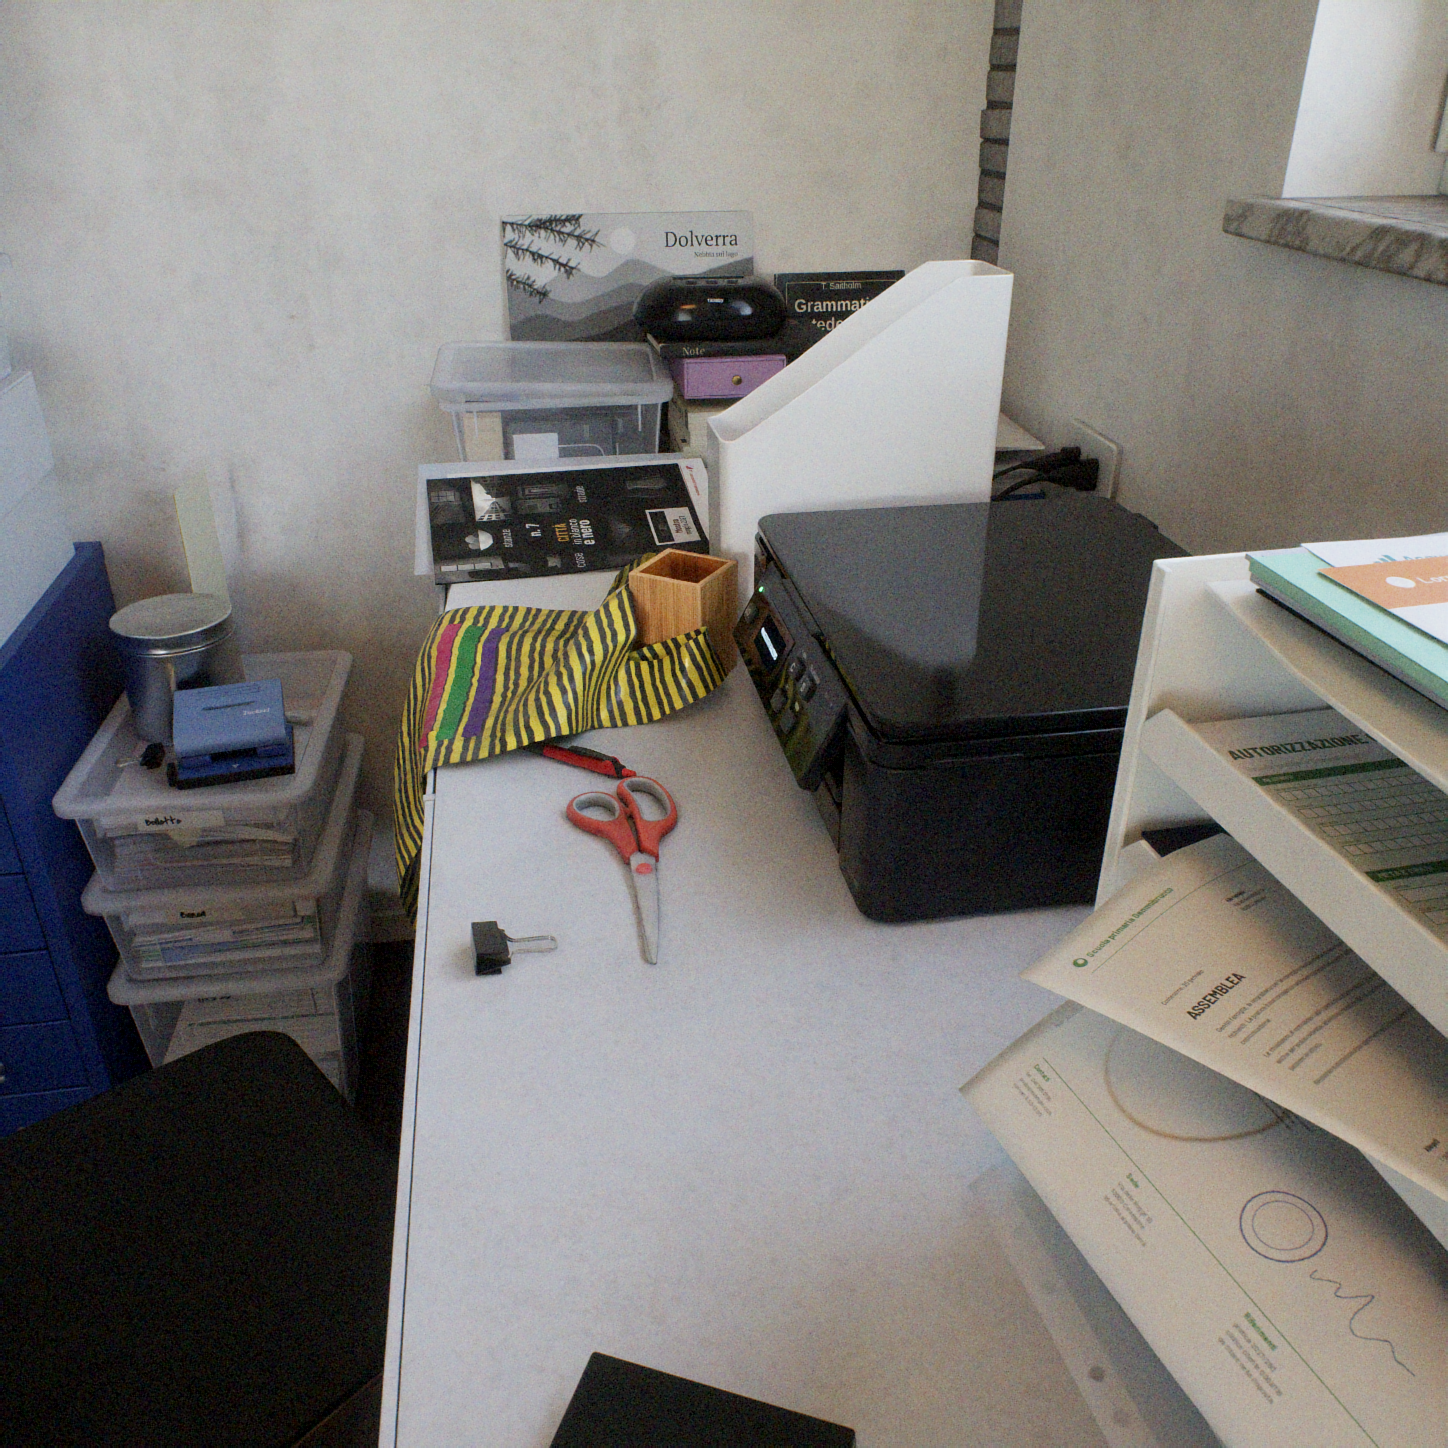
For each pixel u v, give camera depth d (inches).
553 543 52.98
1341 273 36.07
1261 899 18.69
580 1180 24.35
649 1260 22.74
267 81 56.87
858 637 32.95
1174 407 45.68
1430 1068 15.67
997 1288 22.22
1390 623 15.55
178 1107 42.07
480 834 35.15
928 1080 26.72
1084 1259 22.75
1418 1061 15.76
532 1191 24.12
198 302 60.61
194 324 61.03
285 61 56.63
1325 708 20.62
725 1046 27.64
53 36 54.78
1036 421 57.71
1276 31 38.15
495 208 60.87
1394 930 14.50
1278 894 18.90
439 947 30.70
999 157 60.71
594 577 51.25
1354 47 36.84
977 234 64.86
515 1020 28.38
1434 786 18.23
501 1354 21.09
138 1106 42.10
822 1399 20.39
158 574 66.33
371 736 72.67
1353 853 16.70
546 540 53.12
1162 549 38.80
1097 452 51.18
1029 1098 19.54
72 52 55.16
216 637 57.84
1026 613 34.36
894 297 44.58
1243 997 16.52
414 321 62.63
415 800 40.53
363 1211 38.28
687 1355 21.08
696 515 55.18
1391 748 14.55
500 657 44.12
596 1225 23.42
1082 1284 22.29
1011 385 60.24
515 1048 27.58
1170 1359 15.94
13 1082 58.90
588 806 36.34
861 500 44.23
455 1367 20.89
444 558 51.74
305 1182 39.32
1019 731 29.50
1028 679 30.74
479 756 38.20
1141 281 47.31
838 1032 28.03
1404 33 36.89
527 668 43.25
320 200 59.45
